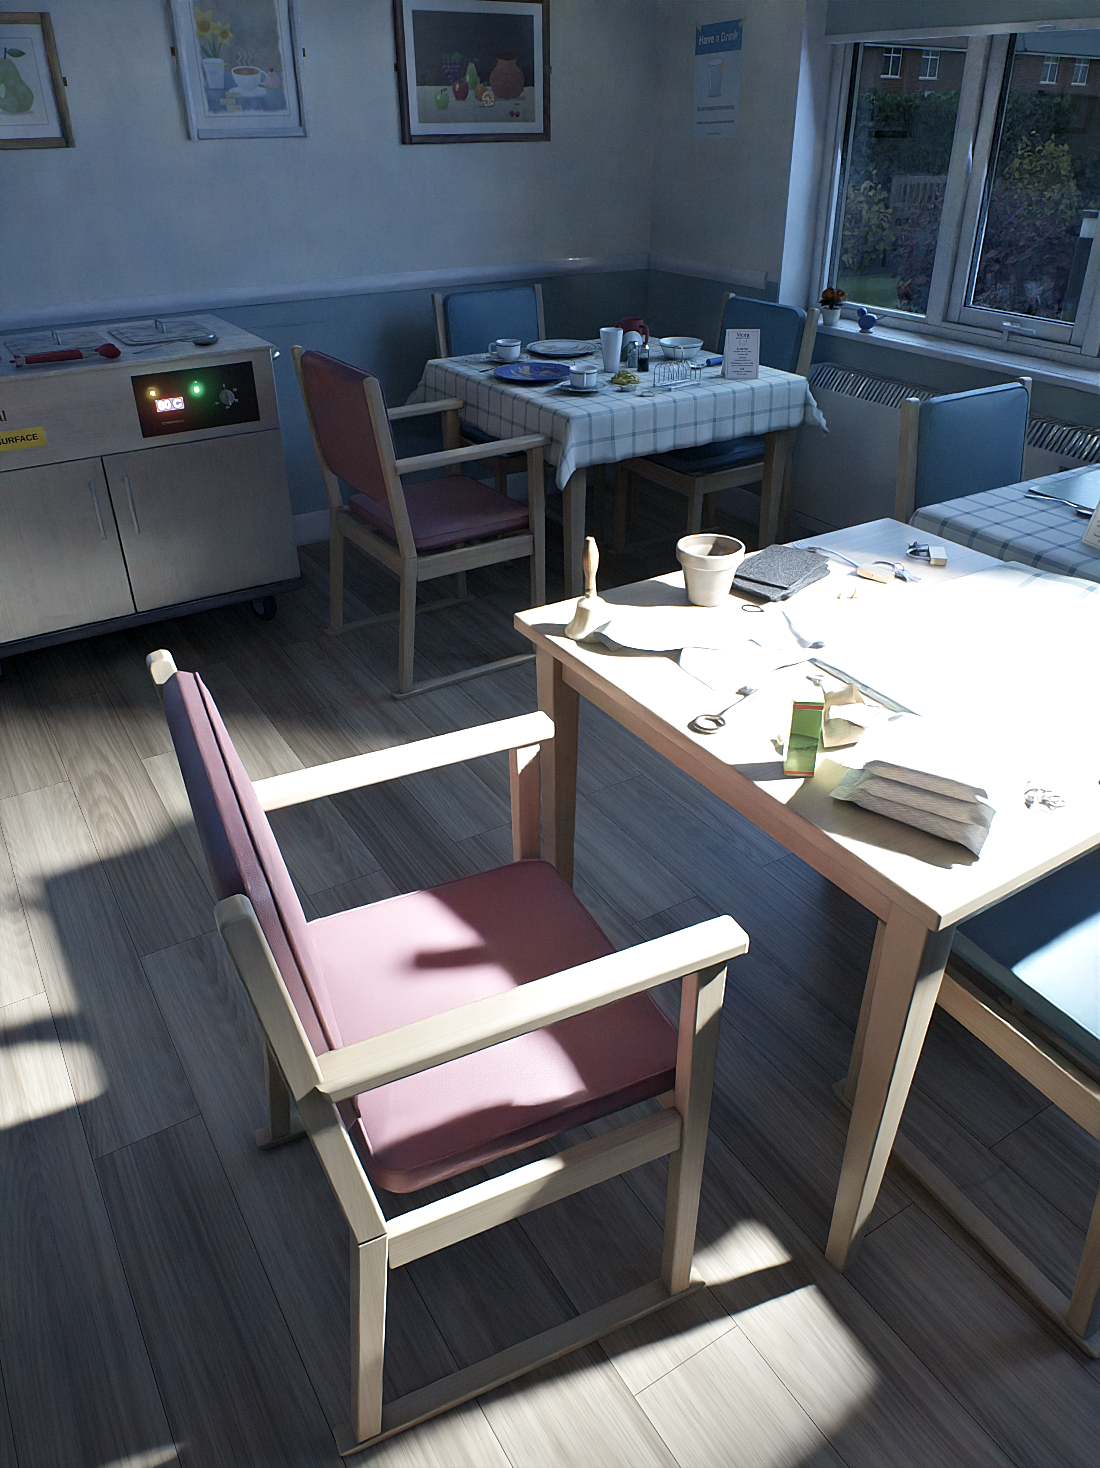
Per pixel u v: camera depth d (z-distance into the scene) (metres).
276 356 3.088
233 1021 1.937
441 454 2.736
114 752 2.758
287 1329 1.439
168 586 3.107
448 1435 1.320
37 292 3.230
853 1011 1.953
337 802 2.554
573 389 3.045
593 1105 1.231
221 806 0.978
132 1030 1.917
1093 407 2.897
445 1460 1.295
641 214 4.242
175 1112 1.759
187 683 1.193
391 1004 1.344
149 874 2.314
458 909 1.506
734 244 3.908
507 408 3.106
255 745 2.785
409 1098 1.220
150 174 3.253
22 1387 1.367
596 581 3.743
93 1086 1.805
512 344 3.395
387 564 2.950
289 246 3.573
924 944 1.152
